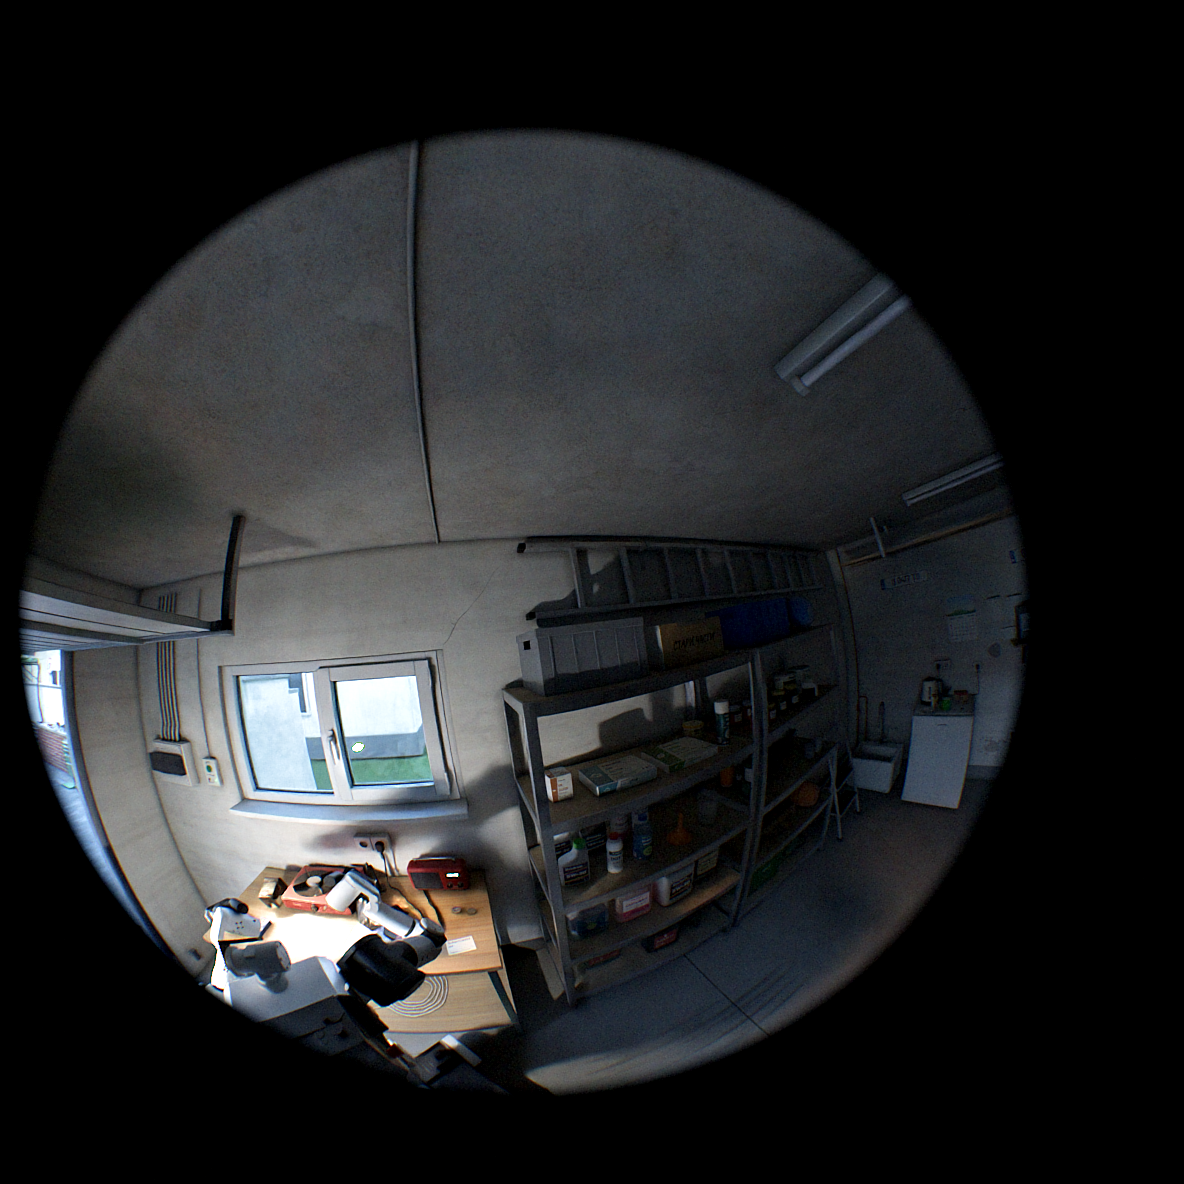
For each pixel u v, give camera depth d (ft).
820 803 3.488
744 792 3.590
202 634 1.868
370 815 3.099
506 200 0.393
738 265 0.554
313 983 0.490
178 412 0.813
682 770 3.040
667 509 3.891
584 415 1.984
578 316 1.085
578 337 1.241
